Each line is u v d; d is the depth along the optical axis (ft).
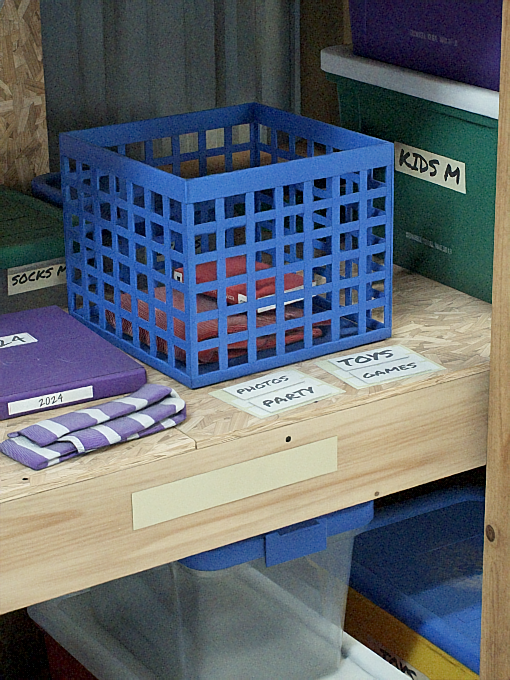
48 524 6.517
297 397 7.181
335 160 7.373
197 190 7.010
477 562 9.525
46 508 6.492
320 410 7.108
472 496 10.270
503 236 7.315
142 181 7.254
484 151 8.002
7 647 10.105
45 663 10.287
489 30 7.856
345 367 7.502
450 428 7.552
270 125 8.263
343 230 7.512
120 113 10.108
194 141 10.400
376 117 8.676
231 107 8.275
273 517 7.130
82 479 6.546
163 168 10.204
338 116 10.417
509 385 7.481
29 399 7.037
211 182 7.038
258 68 10.514
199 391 7.287
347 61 8.684
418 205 8.566
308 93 10.636
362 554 9.633
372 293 7.880
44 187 8.951
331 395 7.215
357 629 9.566
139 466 6.678
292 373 7.461
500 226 7.319
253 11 10.359
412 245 8.703
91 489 6.582
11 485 6.425
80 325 7.800
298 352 7.552
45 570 6.569
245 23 10.352
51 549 6.557
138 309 7.797
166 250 7.212
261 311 7.677
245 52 10.409
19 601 6.543
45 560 6.556
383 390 7.272
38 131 9.271
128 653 8.593
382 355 7.635
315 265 7.477
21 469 6.560
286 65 10.602
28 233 8.268
